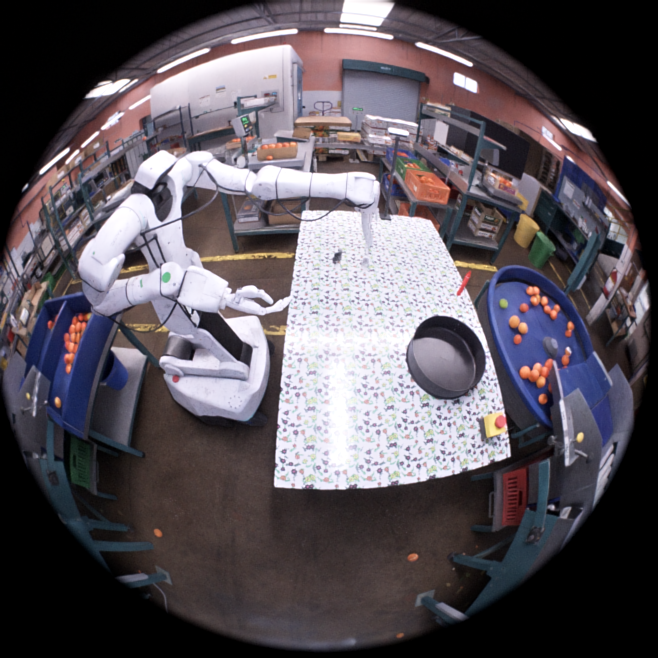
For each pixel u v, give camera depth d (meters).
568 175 2.008
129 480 0.994
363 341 0.788
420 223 1.229
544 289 1.115
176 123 3.028
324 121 3.332
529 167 3.277
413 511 1.025
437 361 0.744
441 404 0.659
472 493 1.036
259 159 1.538
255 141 2.396
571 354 0.851
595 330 1.755
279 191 0.693
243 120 1.268
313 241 1.090
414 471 0.548
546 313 1.007
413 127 3.209
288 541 0.932
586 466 0.231
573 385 0.606
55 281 2.300
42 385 0.462
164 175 0.439
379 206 2.830
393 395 0.682
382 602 0.588
